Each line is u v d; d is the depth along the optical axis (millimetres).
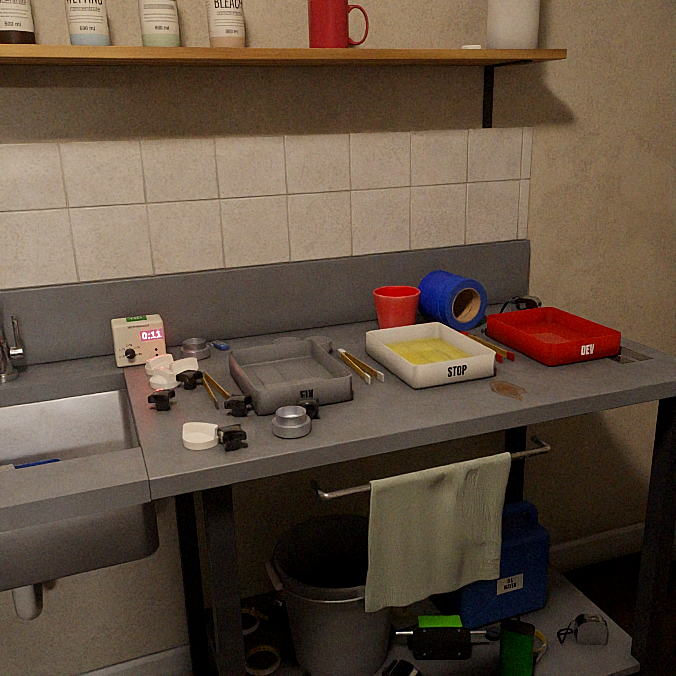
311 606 1422
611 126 1820
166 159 1453
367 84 1564
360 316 1692
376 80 1569
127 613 1715
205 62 1336
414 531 1098
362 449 1087
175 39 1297
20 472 1007
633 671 1535
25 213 1389
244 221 1545
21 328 1429
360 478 1847
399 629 1651
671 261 2017
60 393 1366
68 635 1676
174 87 1426
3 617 1608
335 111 1555
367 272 1666
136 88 1402
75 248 1439
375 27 1536
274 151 1526
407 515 1086
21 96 1337
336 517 1649
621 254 1947
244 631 1645
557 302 1915
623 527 2243
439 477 1090
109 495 963
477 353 1371
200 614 1696
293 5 1463
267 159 1526
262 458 1031
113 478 982
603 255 1926
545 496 2098
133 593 1706
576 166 1816
